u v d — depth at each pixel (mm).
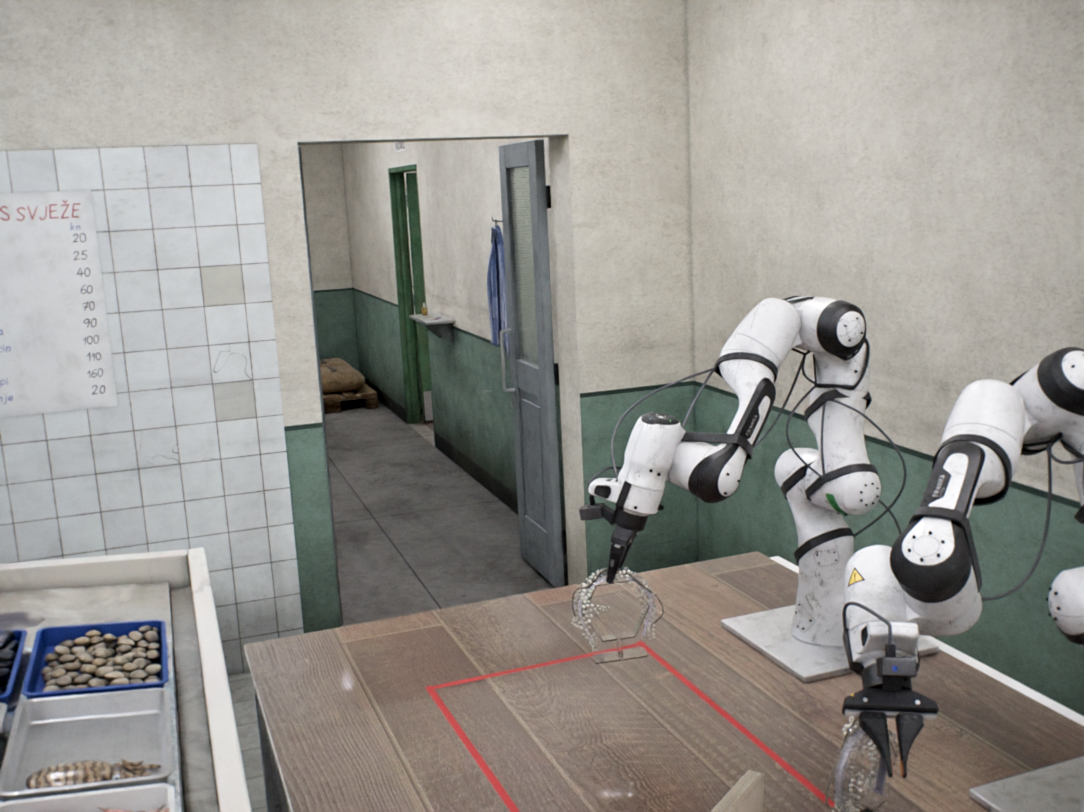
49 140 3884
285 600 4446
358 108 4226
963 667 2145
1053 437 1658
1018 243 2996
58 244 3941
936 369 3370
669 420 1989
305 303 4281
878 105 3493
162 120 3998
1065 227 2836
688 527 5036
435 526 6277
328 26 4139
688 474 1998
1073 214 2807
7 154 3841
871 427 3715
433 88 4311
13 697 2288
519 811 1718
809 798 1717
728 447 1986
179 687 2526
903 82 3368
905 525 3597
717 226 4564
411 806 1747
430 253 7733
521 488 5522
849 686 2087
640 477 1986
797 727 1941
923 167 3325
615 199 4648
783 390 4218
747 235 4344
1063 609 1527
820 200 3849
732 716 1992
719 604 2521
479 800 1755
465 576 5436
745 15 4179
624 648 2305
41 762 2022
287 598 4447
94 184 3951
